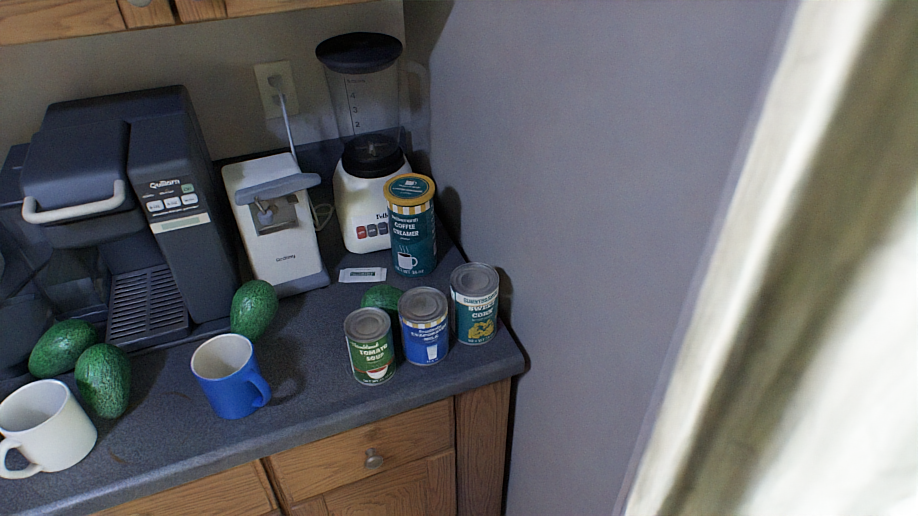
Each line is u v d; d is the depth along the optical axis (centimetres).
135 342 88.6
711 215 46.1
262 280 92.0
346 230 107.2
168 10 70.9
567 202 68.5
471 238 107.7
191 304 90.5
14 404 74.4
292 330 95.0
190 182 78.3
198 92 108.5
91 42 97.4
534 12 64.8
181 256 84.7
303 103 117.3
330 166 125.8
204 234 83.9
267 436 79.9
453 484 109.1
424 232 99.0
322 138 123.5
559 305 77.8
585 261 67.9
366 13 111.1
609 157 57.8
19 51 94.4
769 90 35.0
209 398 78.8
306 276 101.6
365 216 106.3
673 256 52.0
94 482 74.8
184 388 86.2
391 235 100.9
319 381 87.0
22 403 75.4
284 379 87.4
